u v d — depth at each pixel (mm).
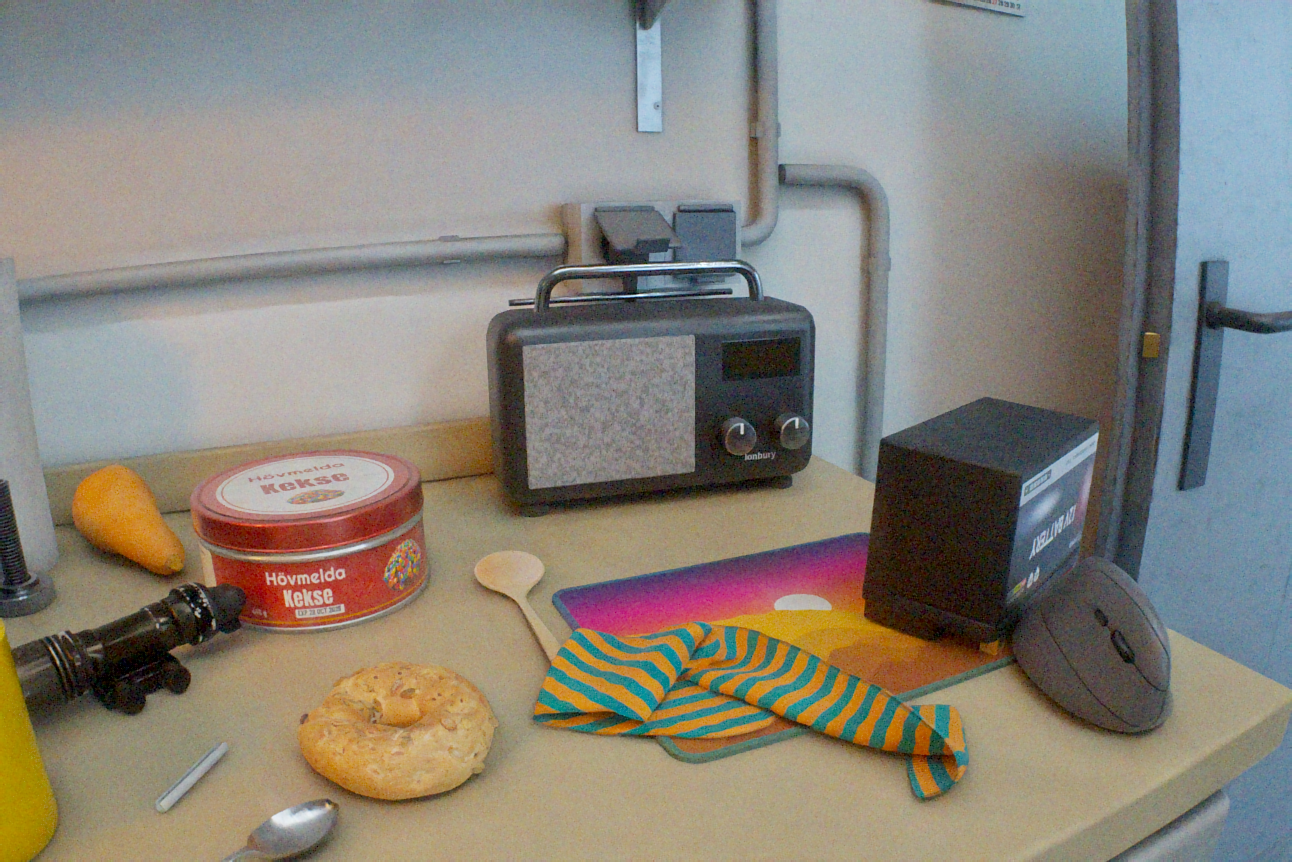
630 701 423
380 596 541
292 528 501
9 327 543
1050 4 971
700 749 406
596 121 798
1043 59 983
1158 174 723
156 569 579
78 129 627
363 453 636
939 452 471
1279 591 913
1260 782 1030
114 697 413
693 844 344
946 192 965
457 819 359
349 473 592
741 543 656
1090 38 1007
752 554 628
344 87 708
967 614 471
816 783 381
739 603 555
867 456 973
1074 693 406
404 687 417
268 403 741
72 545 635
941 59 926
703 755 401
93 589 561
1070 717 414
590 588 579
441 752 371
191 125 665
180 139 664
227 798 360
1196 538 816
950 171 961
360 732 373
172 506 710
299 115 699
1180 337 741
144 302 681
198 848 324
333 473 592
